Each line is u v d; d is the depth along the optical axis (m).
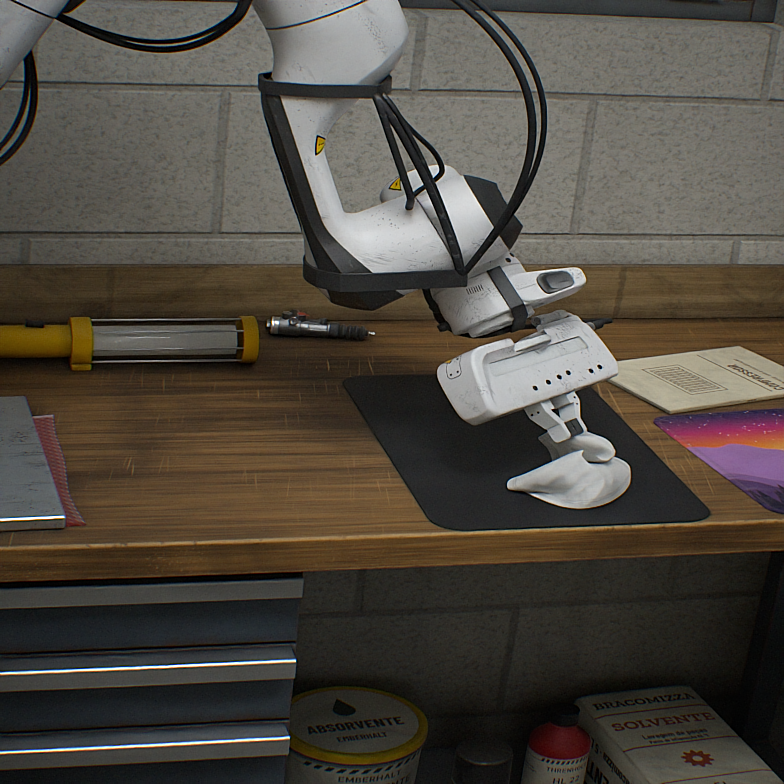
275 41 1.570
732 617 2.518
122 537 1.568
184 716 1.720
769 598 2.423
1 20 1.468
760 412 1.976
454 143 2.115
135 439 1.775
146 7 1.965
